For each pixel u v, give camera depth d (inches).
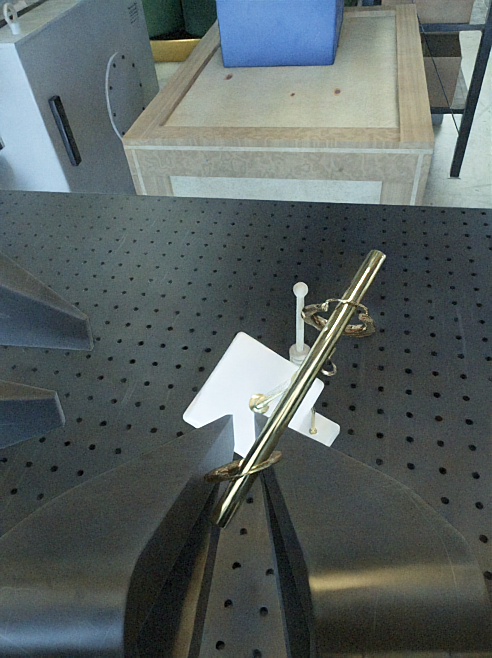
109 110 73.02
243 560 14.25
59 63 60.54
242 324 20.97
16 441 3.71
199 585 3.60
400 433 16.71
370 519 2.48
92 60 67.78
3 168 64.52
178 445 3.98
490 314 20.20
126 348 20.54
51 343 4.37
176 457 3.67
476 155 93.77
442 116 102.29
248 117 48.60
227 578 13.94
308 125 46.24
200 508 3.57
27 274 4.08
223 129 45.51
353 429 16.97
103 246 25.84
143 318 21.73
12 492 16.50
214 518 3.07
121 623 2.08
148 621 3.41
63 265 24.96
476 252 23.02
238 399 6.50
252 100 51.50
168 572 2.75
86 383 19.39
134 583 2.21
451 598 2.06
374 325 3.75
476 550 13.92
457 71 78.40
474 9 77.90
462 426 16.70
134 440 17.38
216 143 44.44
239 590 13.70
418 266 22.66
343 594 2.08
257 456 3.16
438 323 20.09
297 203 27.19
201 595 3.62
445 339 19.46
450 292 21.29
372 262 3.51
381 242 24.14
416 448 16.27
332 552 2.21
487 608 2.05
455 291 21.31
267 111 49.23
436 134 101.00
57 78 60.40
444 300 20.98
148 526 2.55
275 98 51.37
